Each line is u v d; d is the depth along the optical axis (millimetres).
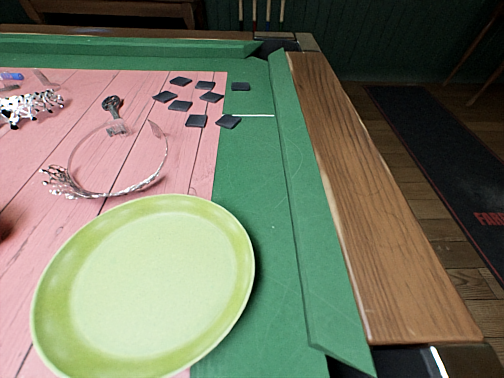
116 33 688
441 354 196
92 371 198
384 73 2253
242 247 275
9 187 344
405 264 248
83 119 462
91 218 314
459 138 1726
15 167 371
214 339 210
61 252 255
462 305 223
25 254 279
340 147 372
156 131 418
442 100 2108
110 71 605
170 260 275
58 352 203
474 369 191
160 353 216
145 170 376
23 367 212
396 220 284
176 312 239
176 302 245
